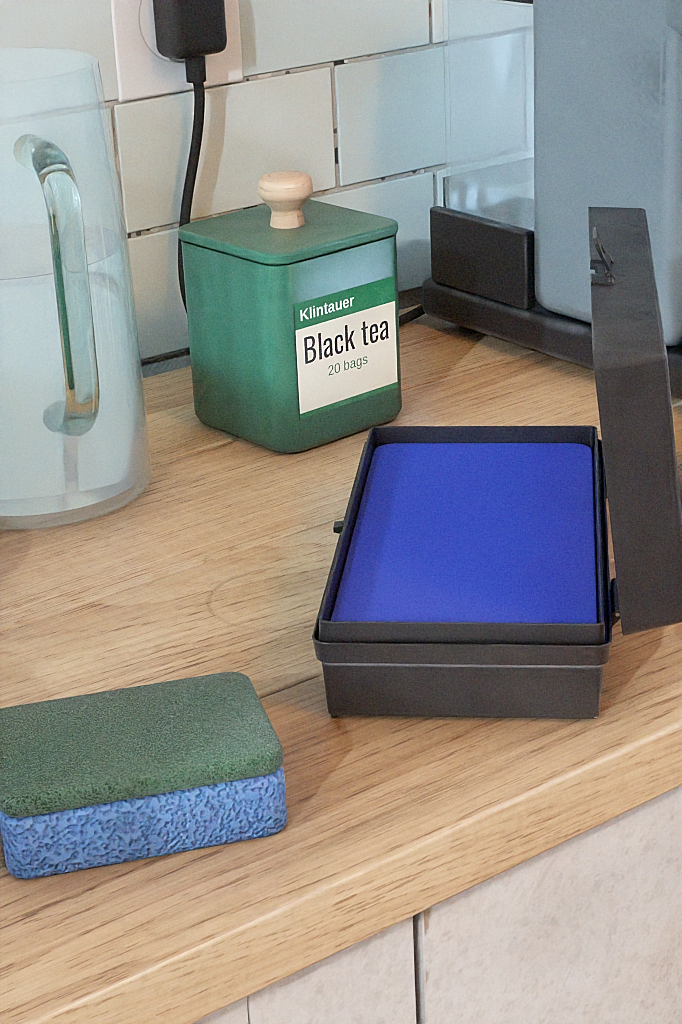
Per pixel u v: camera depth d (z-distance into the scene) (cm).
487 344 112.6
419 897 64.8
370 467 86.2
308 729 71.5
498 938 70.1
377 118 116.1
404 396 104.9
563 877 71.4
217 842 64.2
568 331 105.9
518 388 105.3
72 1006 57.0
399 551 77.5
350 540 79.3
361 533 79.4
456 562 76.3
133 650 78.1
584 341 104.9
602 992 74.9
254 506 91.5
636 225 80.6
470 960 69.5
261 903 61.2
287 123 112.2
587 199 101.7
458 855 65.4
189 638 78.9
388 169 117.7
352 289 96.3
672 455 66.4
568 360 106.6
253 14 108.7
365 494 83.3
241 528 89.1
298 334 94.8
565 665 69.7
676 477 66.7
